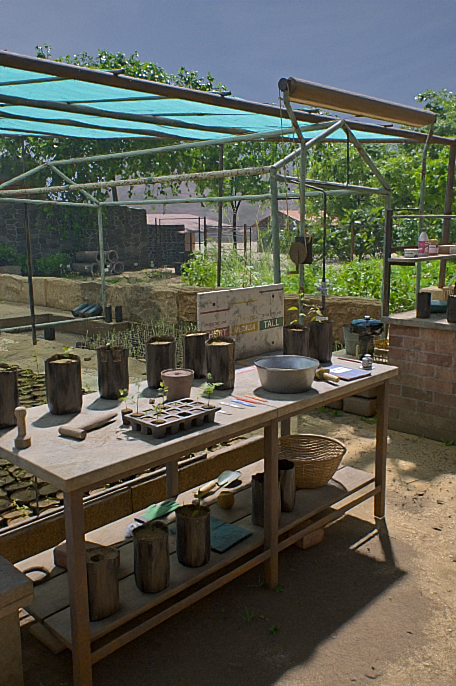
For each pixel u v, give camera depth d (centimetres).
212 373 256.4
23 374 528.0
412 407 423.5
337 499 284.5
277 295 330.8
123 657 211.3
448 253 451.3
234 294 306.7
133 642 218.9
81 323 961.6
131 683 199.8
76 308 984.5
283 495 267.5
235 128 763.6
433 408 412.8
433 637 220.7
